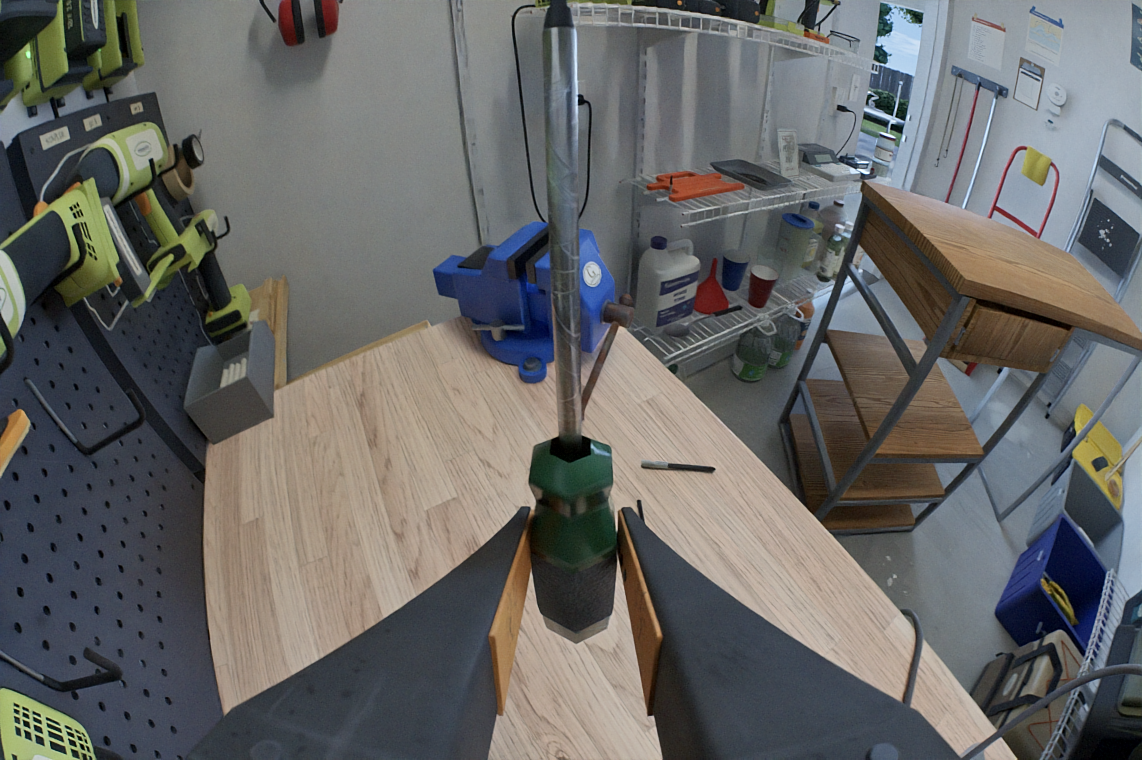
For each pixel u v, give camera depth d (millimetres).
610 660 294
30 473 121
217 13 357
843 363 1145
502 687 70
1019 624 801
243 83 476
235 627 285
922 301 741
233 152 544
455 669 55
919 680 241
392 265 880
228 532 356
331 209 729
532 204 966
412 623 67
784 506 384
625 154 996
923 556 1140
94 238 180
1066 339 568
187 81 405
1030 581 799
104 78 211
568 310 86
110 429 241
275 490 399
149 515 265
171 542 284
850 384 1084
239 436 452
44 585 100
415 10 556
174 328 425
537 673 287
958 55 1273
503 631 76
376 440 451
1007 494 1243
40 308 155
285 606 310
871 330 2023
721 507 388
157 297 388
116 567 189
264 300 626
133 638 170
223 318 538
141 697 141
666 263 1098
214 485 397
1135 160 573
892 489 1073
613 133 941
